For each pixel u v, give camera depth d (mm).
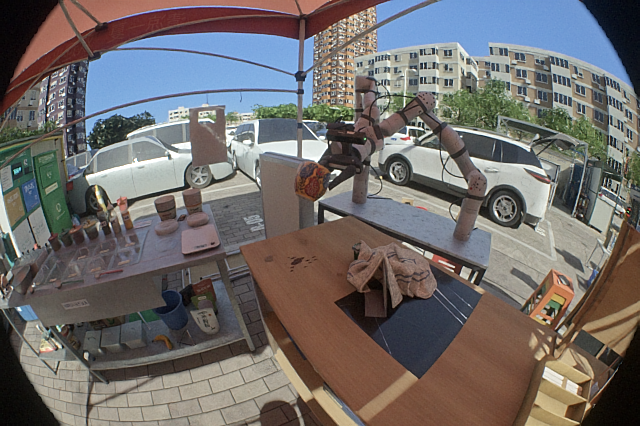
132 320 916
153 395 622
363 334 422
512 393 180
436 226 975
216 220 2903
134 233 836
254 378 951
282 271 631
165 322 920
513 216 2634
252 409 751
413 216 1085
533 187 2198
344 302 518
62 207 1741
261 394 855
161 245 769
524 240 2360
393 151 4664
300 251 736
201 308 1069
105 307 498
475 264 686
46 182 1212
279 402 820
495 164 2769
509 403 161
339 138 593
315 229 889
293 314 477
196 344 916
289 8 978
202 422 588
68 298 358
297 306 502
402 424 210
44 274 344
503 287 1543
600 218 2121
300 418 733
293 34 1141
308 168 485
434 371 306
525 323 341
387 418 228
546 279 943
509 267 1819
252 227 2748
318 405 755
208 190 4234
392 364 341
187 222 959
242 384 897
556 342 218
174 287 1575
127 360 634
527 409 106
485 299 471
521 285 1500
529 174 2226
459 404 216
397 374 316
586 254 1591
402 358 351
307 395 811
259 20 969
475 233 899
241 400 793
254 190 4220
